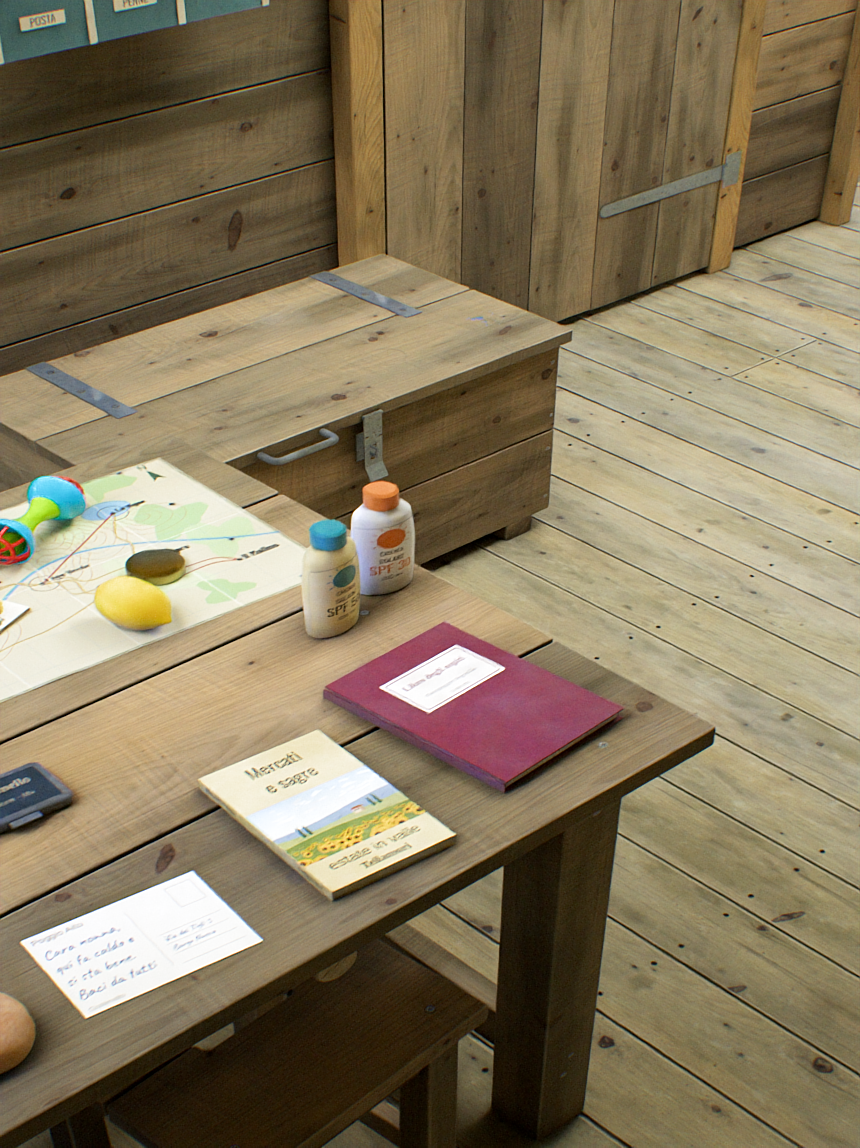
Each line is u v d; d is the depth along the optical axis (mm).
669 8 3515
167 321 3192
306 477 2725
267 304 2998
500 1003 1975
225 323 2938
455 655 1733
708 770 2656
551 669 1740
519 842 1543
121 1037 1354
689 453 3434
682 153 3798
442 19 3145
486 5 3195
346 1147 2090
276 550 1912
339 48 3063
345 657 1755
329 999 1751
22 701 1694
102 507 1983
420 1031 1718
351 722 1671
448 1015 1735
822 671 2860
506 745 1620
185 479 2034
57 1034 1356
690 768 2660
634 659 2884
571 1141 2099
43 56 2729
